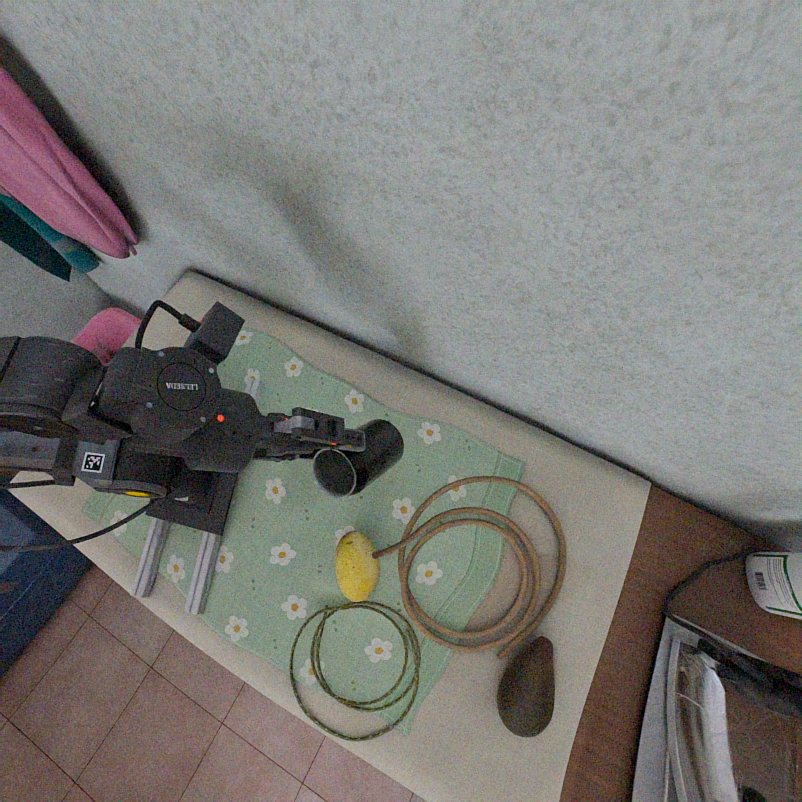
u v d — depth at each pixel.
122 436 0.253
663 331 0.320
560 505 0.523
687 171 0.207
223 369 0.612
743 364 0.299
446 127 0.263
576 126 0.219
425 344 0.556
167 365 0.232
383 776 0.954
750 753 0.349
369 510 0.521
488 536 0.506
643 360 0.364
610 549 0.495
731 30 0.157
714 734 0.356
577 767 0.396
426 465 0.548
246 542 0.501
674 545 0.504
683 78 0.175
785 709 0.335
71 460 0.341
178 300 0.677
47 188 0.571
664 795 0.374
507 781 0.384
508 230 0.320
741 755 0.348
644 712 0.418
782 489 0.409
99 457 0.356
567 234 0.293
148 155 0.462
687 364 0.335
